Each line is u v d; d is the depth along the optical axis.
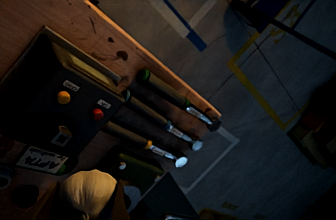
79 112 0.434
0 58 0.411
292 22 2.000
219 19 1.681
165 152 0.669
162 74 0.570
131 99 0.534
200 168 2.521
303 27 2.093
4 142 0.488
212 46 1.775
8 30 0.395
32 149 0.522
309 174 3.983
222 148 2.507
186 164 2.380
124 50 0.499
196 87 1.914
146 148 0.629
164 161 0.736
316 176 4.179
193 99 0.655
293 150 3.257
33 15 0.400
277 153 3.100
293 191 4.067
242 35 1.844
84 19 0.436
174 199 1.225
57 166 0.573
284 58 2.195
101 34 0.462
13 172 0.527
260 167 3.096
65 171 0.592
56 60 0.387
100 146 0.600
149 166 0.663
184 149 0.748
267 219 4.230
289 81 2.410
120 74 0.523
